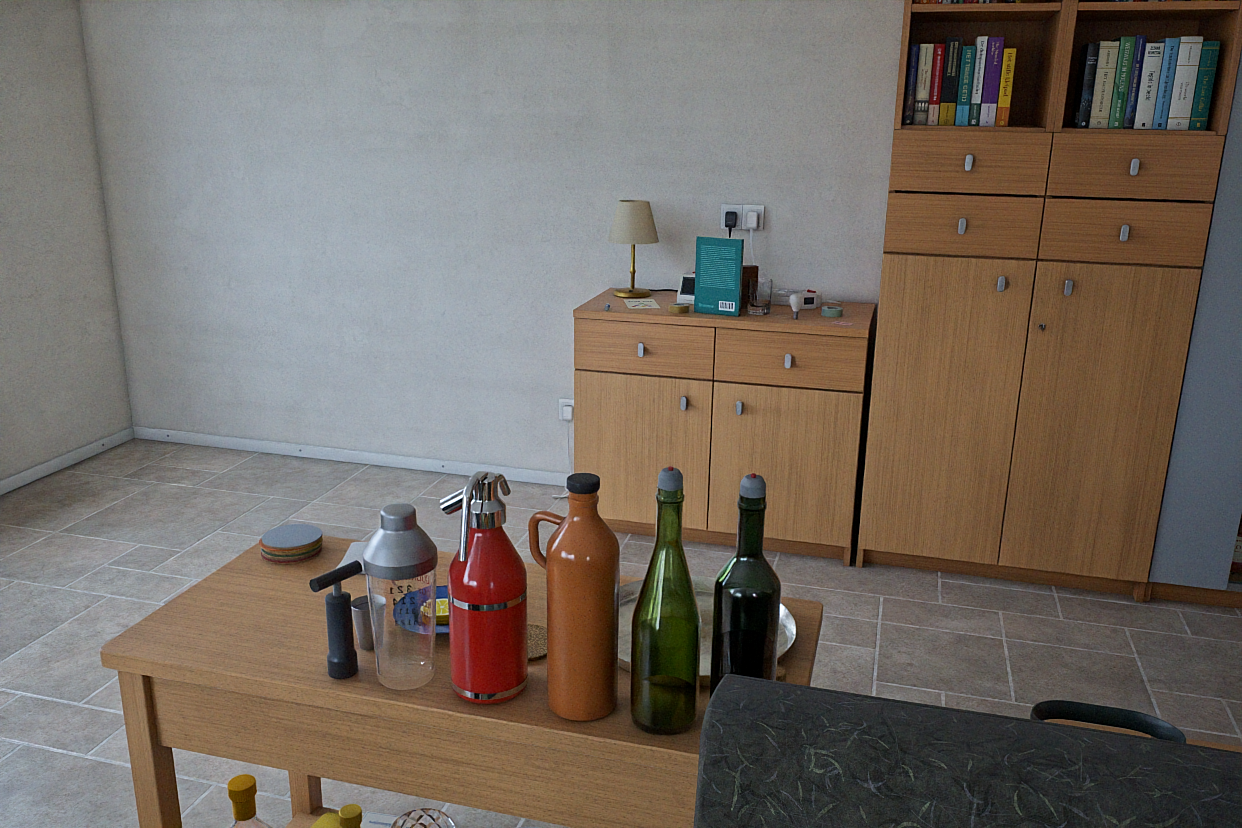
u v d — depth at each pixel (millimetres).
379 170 3795
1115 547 3033
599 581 1173
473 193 3722
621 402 3325
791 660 1364
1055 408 2971
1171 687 2631
